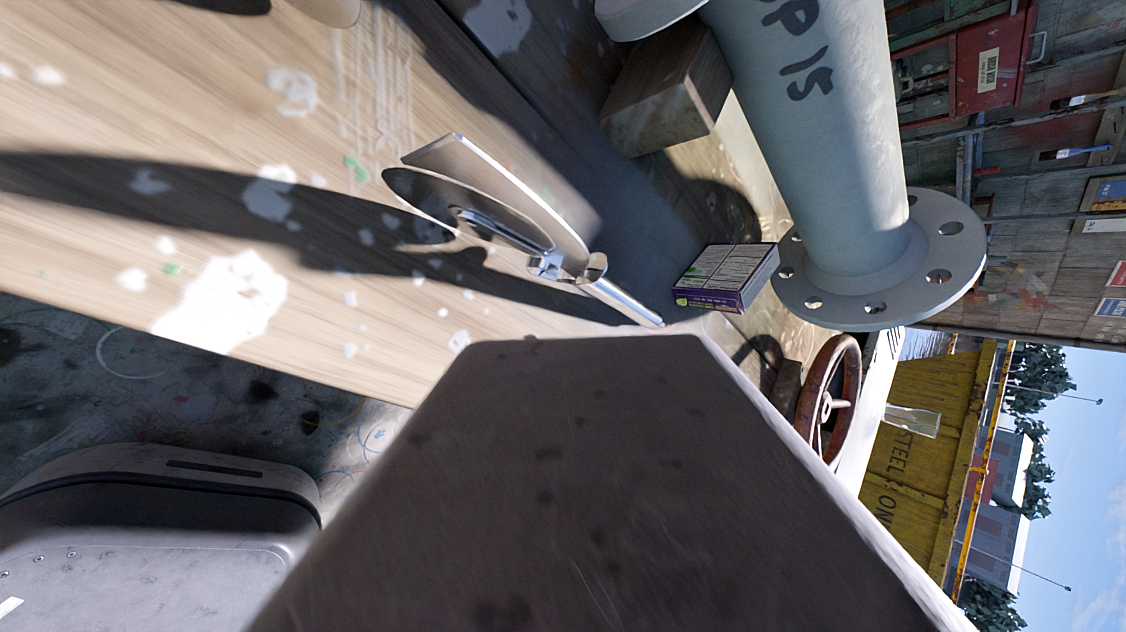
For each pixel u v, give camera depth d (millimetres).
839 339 516
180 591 532
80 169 132
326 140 175
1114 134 1739
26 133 124
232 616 576
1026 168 2097
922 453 2710
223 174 155
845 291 390
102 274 139
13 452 578
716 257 367
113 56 133
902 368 3011
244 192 160
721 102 239
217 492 601
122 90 135
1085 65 1609
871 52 215
